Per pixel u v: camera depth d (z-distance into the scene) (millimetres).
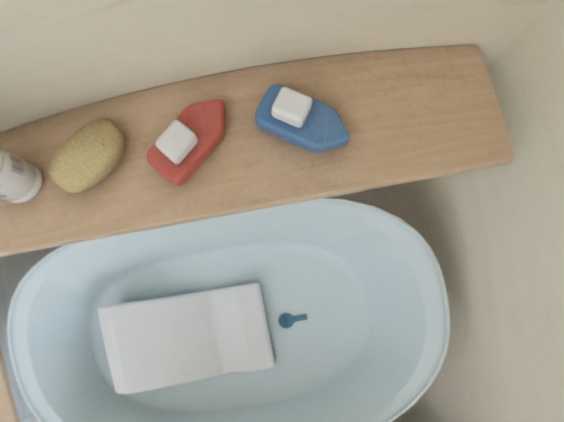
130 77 368
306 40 370
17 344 617
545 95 374
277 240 830
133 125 391
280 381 808
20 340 621
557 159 377
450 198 692
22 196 357
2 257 791
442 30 378
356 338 822
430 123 395
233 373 810
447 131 394
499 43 414
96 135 354
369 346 796
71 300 742
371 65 405
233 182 383
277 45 371
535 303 454
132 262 790
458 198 659
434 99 400
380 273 759
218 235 759
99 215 376
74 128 390
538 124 401
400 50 409
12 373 709
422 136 393
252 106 395
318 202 667
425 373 624
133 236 670
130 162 385
